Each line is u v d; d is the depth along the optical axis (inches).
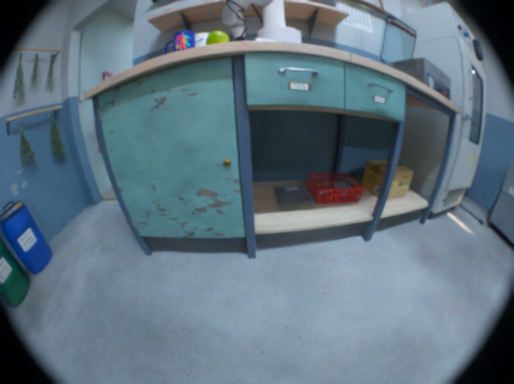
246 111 18.40
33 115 16.18
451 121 17.58
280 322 18.35
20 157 13.13
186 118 18.32
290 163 46.07
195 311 19.90
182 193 23.08
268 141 43.01
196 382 9.78
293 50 14.00
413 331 10.34
